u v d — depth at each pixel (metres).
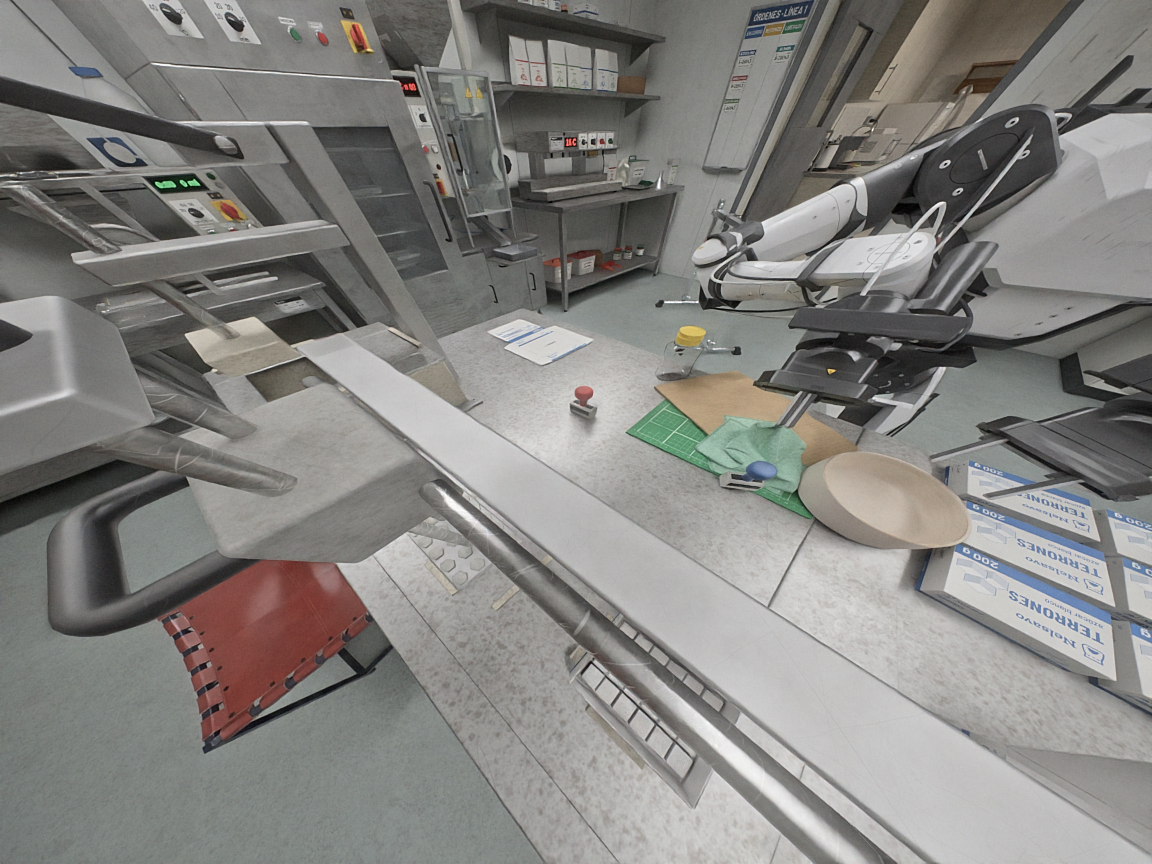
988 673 0.269
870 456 0.391
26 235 1.037
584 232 2.760
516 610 0.302
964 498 0.377
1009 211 0.353
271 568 0.698
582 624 0.082
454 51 1.429
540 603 0.087
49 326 0.057
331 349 0.173
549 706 0.251
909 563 0.337
